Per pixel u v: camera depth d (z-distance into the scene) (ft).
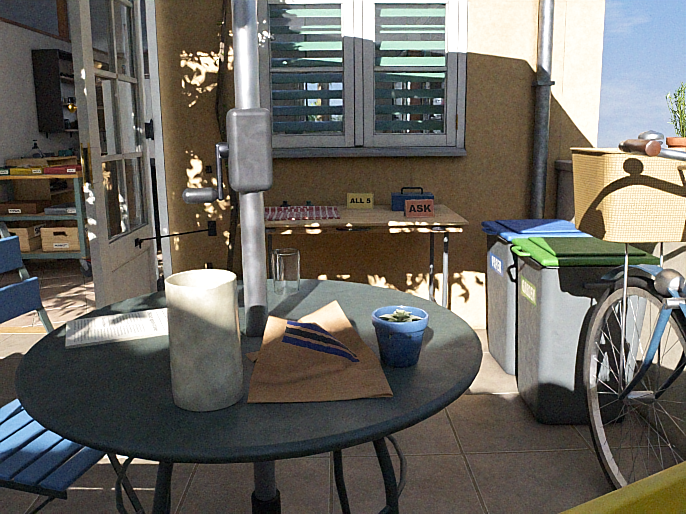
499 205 9.916
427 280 10.180
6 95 15.688
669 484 1.256
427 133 9.722
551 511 5.331
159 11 9.176
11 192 15.520
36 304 4.566
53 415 2.422
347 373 2.756
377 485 5.807
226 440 2.229
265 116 3.098
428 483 5.826
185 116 9.534
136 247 8.916
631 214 4.593
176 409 2.483
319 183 9.798
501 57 9.398
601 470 5.963
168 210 9.860
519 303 7.577
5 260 4.407
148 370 2.897
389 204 9.889
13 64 16.025
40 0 20.350
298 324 2.815
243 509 5.441
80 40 6.960
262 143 3.120
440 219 8.164
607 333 6.610
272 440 2.228
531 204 9.724
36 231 14.777
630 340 6.627
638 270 6.407
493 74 9.454
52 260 16.199
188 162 9.694
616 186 4.544
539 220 8.843
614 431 6.743
